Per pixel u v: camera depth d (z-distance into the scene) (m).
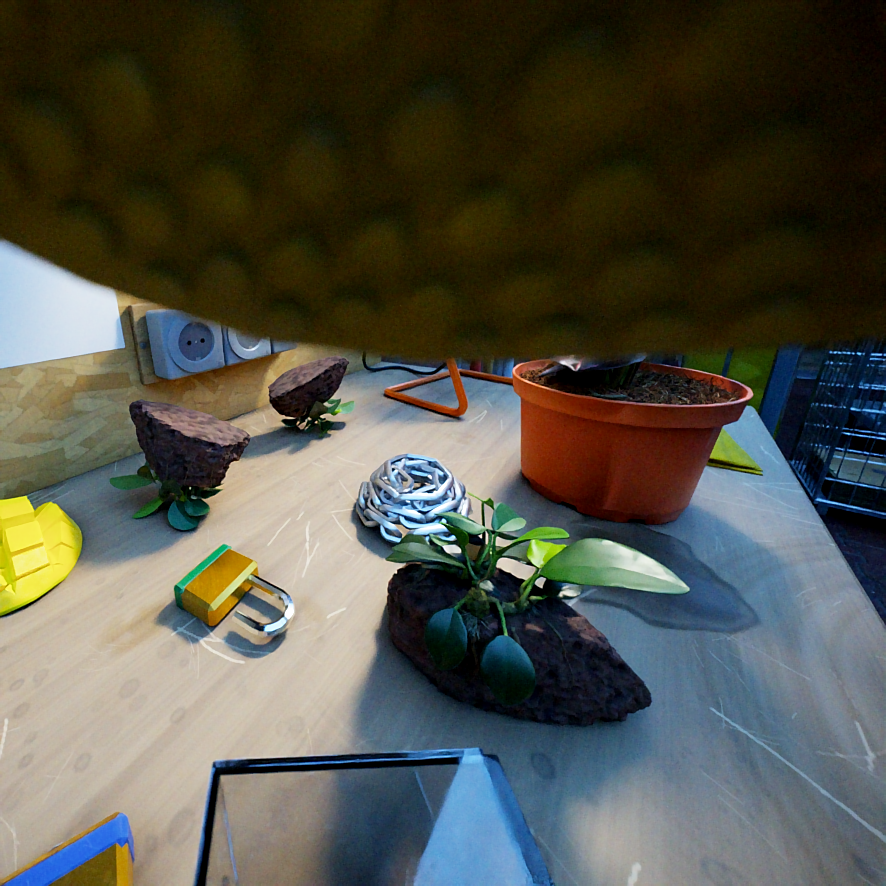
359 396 0.645
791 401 2.673
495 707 0.172
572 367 0.278
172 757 0.165
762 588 0.229
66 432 0.412
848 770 0.147
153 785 0.156
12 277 0.357
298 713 0.179
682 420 0.250
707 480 0.342
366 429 0.505
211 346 0.470
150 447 0.323
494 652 0.153
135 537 0.314
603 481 0.288
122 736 0.174
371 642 0.211
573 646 0.162
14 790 0.158
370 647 0.208
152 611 0.241
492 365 0.926
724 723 0.165
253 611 0.236
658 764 0.153
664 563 0.253
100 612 0.243
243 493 0.370
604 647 0.162
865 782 0.144
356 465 0.410
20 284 0.363
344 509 0.334
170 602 0.247
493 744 0.163
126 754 0.167
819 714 0.166
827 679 0.179
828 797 0.141
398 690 0.186
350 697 0.184
